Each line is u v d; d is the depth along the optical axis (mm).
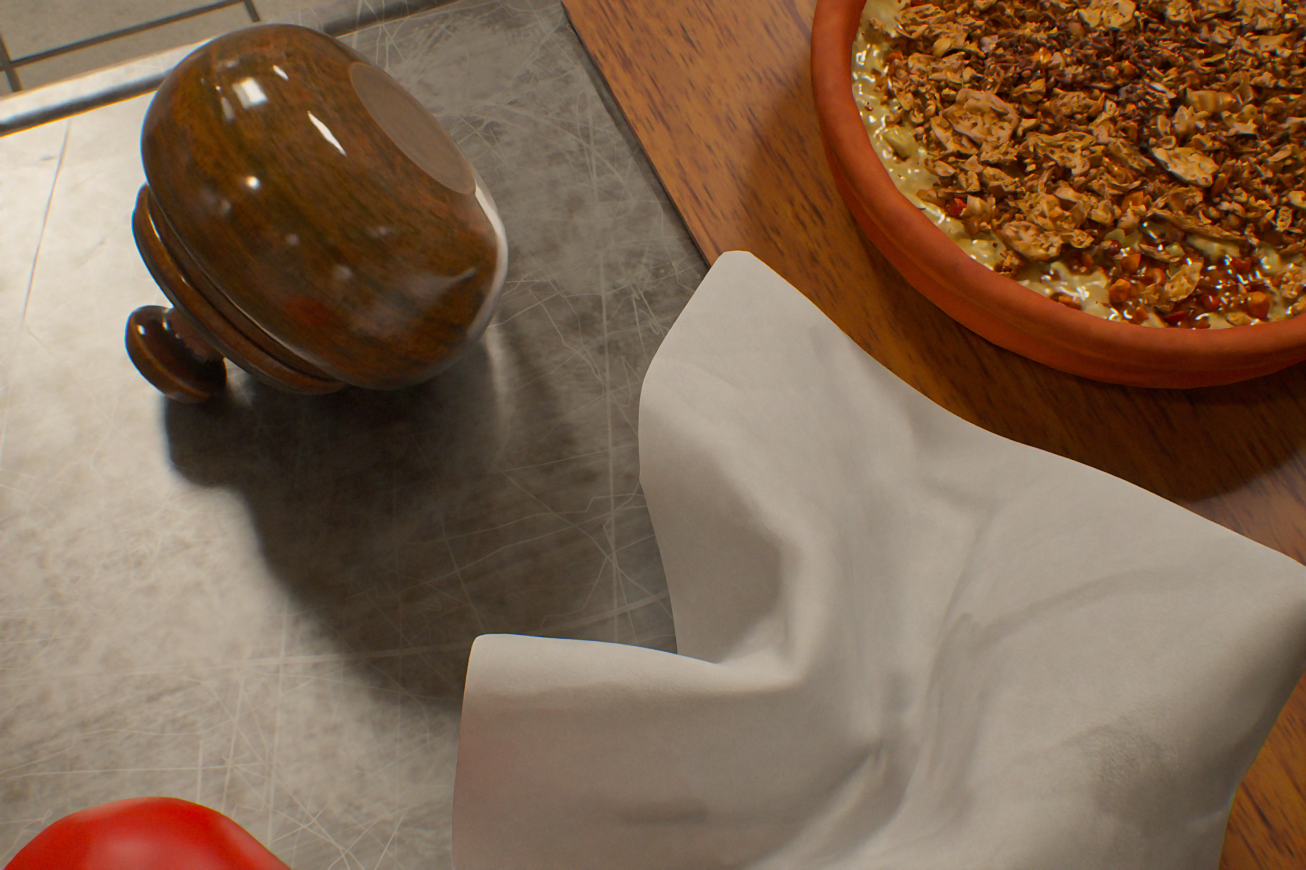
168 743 387
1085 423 438
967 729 345
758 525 368
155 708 391
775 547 366
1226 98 456
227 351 389
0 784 381
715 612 390
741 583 381
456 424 428
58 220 446
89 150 457
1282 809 396
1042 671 332
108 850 314
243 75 373
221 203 365
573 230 456
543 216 458
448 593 408
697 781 364
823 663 357
